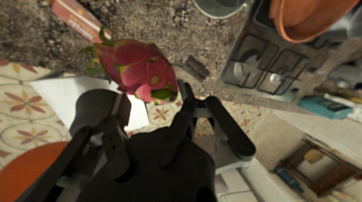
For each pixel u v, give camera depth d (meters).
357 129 1.535
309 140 3.343
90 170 0.108
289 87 0.781
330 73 0.812
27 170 0.316
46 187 0.084
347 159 2.921
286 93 0.803
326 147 3.155
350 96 0.908
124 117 0.134
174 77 0.152
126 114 0.141
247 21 0.510
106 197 0.074
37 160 0.332
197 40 0.495
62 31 0.385
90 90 0.622
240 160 0.081
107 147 0.090
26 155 0.343
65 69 0.429
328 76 0.822
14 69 1.115
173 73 0.153
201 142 1.648
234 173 2.375
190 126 0.104
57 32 0.384
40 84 0.572
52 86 0.585
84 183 0.093
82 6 0.354
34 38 0.380
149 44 0.150
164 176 0.075
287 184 3.592
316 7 0.512
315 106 0.807
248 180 2.527
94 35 0.386
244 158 0.077
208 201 0.065
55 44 0.395
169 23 0.442
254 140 2.761
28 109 1.277
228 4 0.342
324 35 0.568
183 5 0.429
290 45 0.628
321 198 3.186
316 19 0.509
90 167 0.108
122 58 0.138
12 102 1.223
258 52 0.592
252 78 0.666
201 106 0.116
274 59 0.643
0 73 1.111
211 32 0.496
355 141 1.538
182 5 0.428
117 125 0.111
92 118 0.505
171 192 0.069
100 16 0.388
